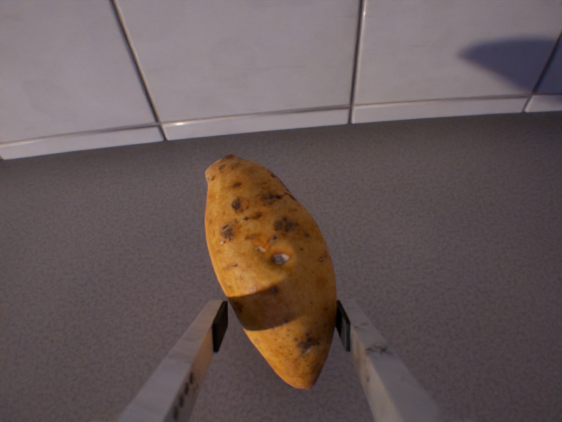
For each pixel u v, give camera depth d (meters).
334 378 0.221
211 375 0.225
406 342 0.230
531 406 0.204
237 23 0.252
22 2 0.224
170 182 0.307
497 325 0.231
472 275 0.250
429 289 0.247
